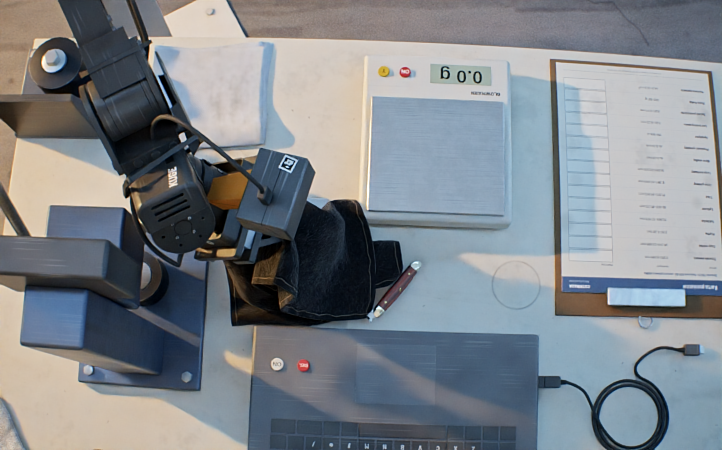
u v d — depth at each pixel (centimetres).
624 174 102.9
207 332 98.4
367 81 102.1
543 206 102.3
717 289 99.6
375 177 98.5
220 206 77.9
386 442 93.7
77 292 69.1
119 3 146.1
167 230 71.1
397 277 99.2
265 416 94.4
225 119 103.6
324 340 96.5
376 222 99.7
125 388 96.7
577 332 98.7
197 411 96.2
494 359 96.1
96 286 68.0
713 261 100.4
